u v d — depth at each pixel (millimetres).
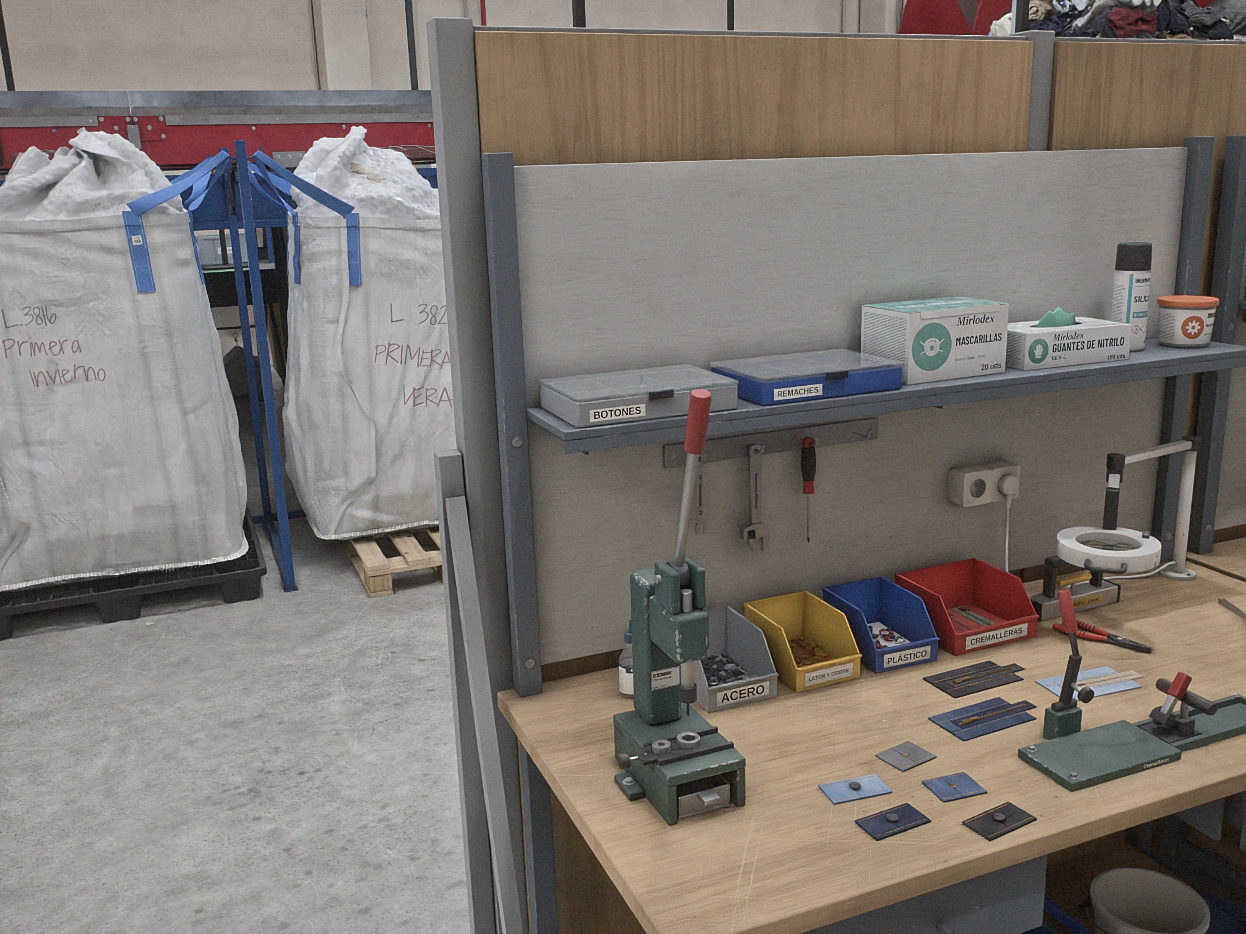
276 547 5375
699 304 1891
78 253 4329
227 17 10042
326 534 5064
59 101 5169
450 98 1701
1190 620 2131
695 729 1622
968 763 1651
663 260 1847
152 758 3534
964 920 1490
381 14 10535
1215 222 2353
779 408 1760
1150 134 2232
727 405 1734
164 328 4500
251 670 4148
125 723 3769
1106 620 2143
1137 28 7159
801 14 12189
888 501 2141
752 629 1923
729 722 1794
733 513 2012
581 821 1547
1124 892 2211
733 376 1833
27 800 3314
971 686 1885
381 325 4879
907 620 2061
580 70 1759
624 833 1503
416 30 10688
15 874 2958
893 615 2103
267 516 5876
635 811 1553
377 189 4915
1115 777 1596
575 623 1938
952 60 2016
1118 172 2176
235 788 3345
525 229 1745
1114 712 1788
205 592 4951
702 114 1854
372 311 4863
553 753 1715
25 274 4265
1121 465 2159
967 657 2002
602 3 11320
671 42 1806
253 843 3064
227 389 4897
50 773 3462
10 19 9416
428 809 3203
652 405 1684
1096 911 2106
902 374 1902
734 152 1892
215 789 3342
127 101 5276
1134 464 2372
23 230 4238
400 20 10612
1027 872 1517
